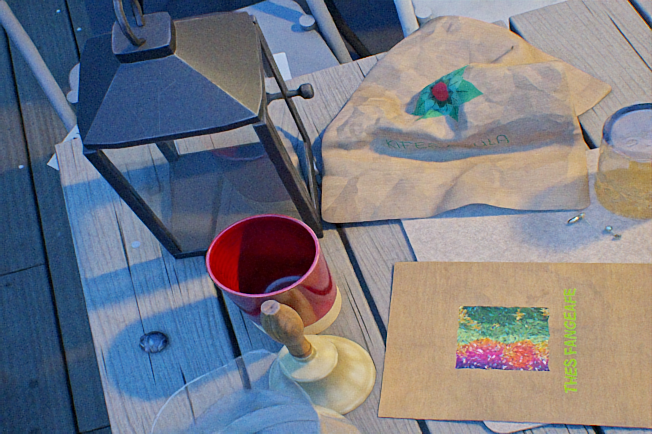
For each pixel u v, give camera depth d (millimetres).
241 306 740
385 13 2012
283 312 645
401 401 749
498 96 832
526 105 832
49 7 2218
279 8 1438
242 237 763
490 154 872
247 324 814
